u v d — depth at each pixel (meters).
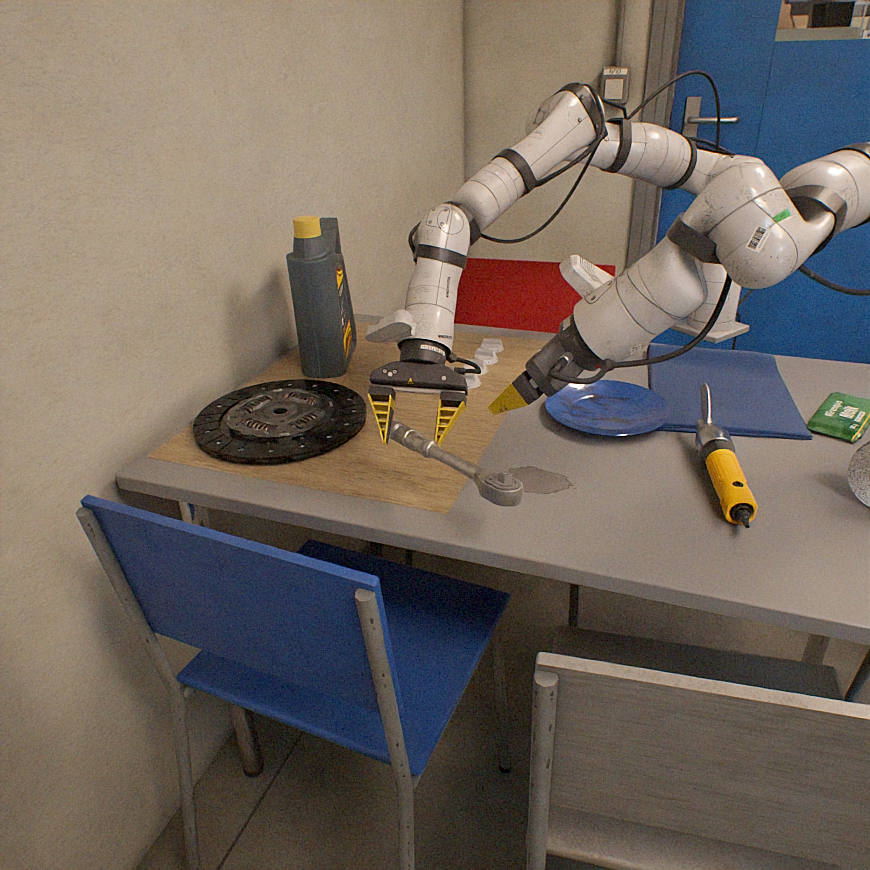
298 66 1.381
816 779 0.603
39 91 0.866
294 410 1.159
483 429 1.132
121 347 1.052
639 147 1.183
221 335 1.274
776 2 1.959
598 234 2.346
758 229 0.576
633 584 0.812
